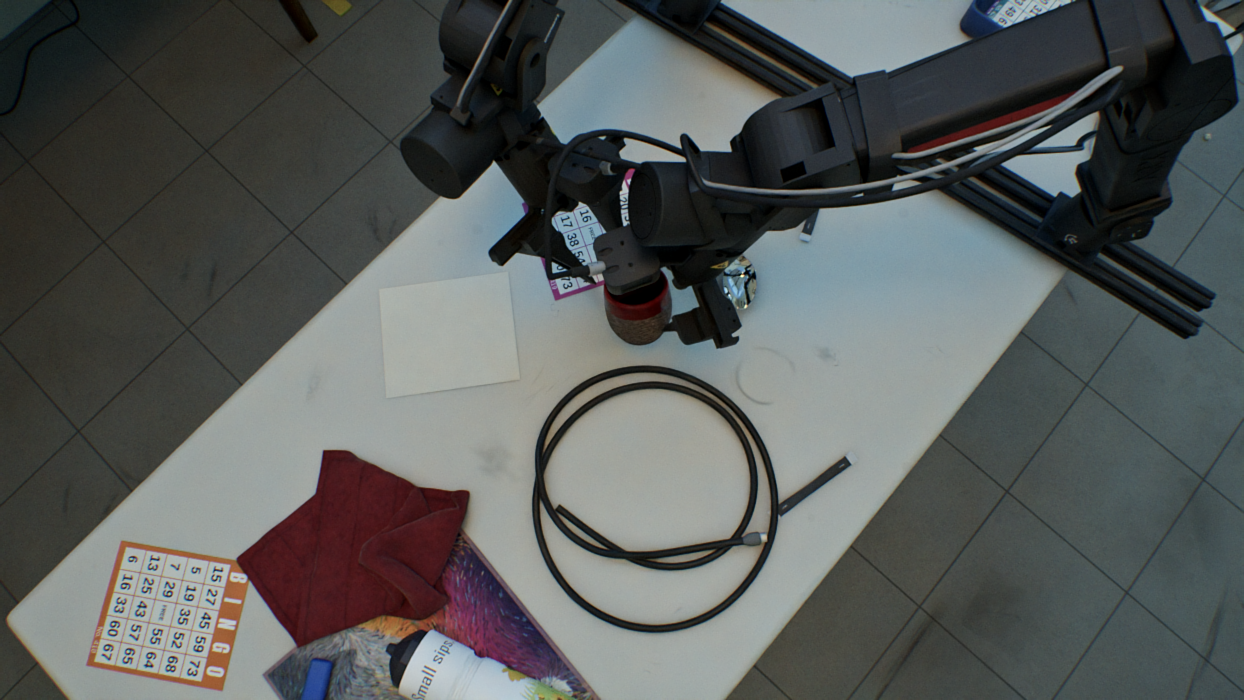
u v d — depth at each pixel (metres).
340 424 0.775
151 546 0.742
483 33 0.518
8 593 1.430
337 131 1.685
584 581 0.738
